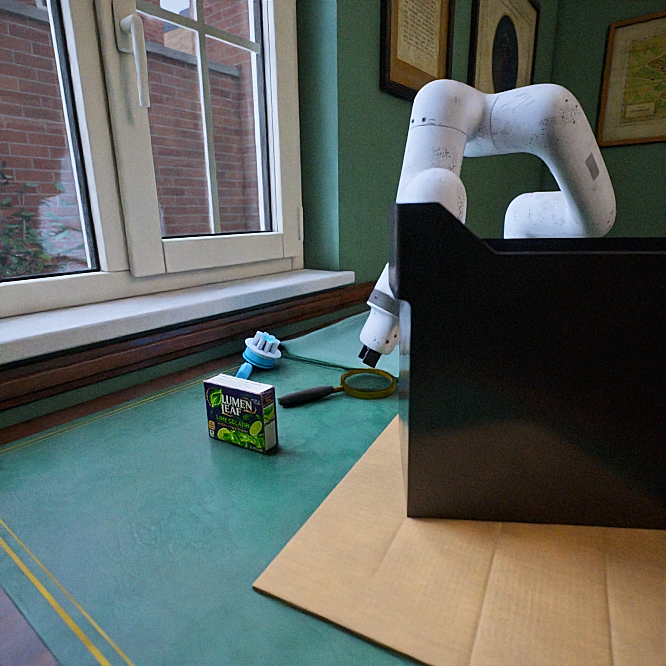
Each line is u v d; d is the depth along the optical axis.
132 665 0.268
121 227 0.797
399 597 0.307
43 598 0.315
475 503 0.376
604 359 0.332
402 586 0.316
